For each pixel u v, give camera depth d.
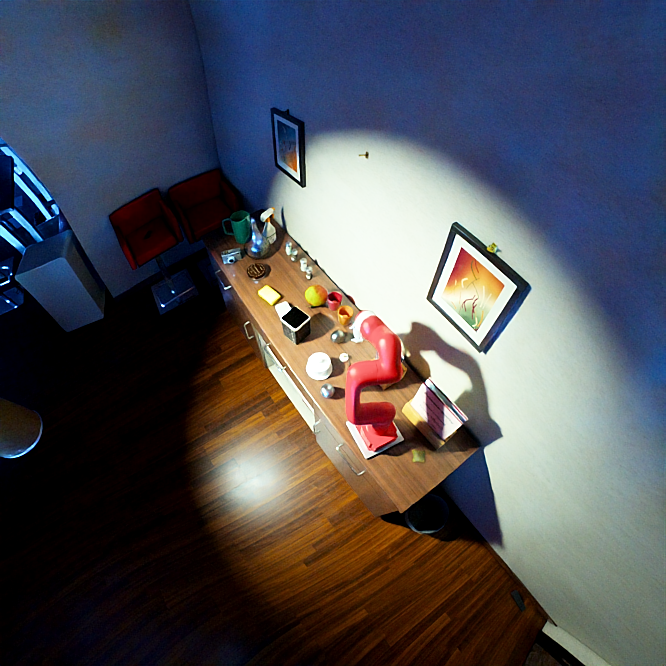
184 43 1.642
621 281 0.562
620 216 0.503
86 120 1.631
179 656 1.470
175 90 1.848
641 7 0.388
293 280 1.885
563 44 0.447
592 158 0.495
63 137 1.617
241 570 1.778
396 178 1.061
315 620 1.603
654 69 0.395
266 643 1.514
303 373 1.589
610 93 0.431
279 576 1.773
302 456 2.241
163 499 2.005
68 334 2.704
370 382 1.076
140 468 2.111
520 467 1.209
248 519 1.986
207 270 2.948
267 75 1.296
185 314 2.847
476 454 1.482
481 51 0.549
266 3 0.995
